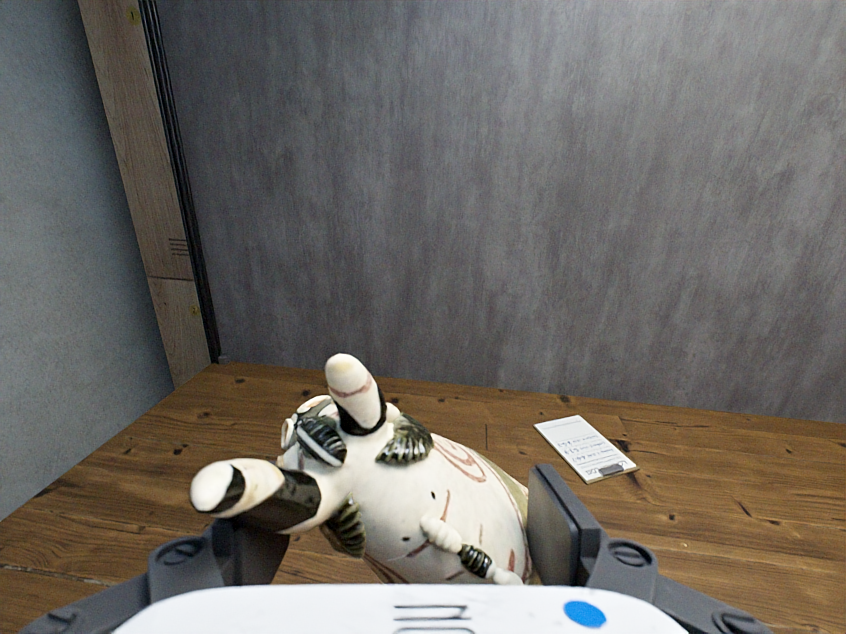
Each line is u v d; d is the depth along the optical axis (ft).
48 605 1.453
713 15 1.957
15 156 3.455
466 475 0.460
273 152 2.499
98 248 4.264
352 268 2.722
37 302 3.732
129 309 4.706
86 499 1.890
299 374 3.009
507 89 2.196
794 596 1.574
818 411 2.652
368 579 1.580
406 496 0.394
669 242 2.380
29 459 3.790
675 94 2.100
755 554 1.739
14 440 3.651
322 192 2.552
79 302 4.118
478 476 0.479
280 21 2.222
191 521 1.798
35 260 3.683
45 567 1.582
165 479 2.019
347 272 2.738
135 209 4.126
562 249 2.482
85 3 3.451
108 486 1.966
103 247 4.318
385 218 2.560
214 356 3.088
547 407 2.718
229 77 2.368
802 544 1.793
